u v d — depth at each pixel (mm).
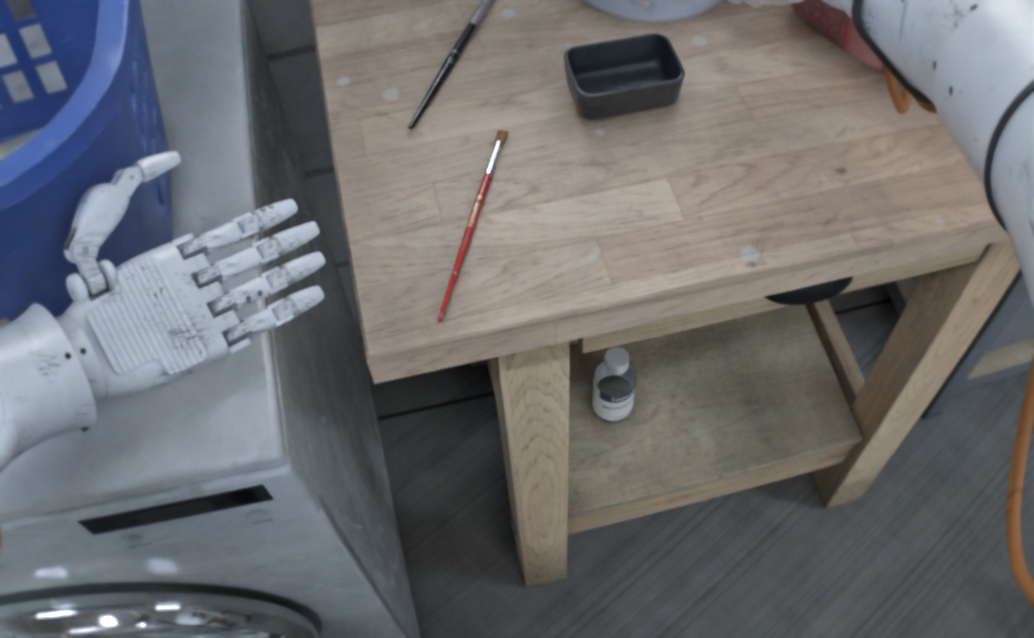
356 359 1465
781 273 717
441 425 1614
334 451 960
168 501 692
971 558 1451
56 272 585
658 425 1324
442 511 1533
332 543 845
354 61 839
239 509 731
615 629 1422
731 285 714
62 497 659
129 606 817
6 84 894
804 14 845
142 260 555
